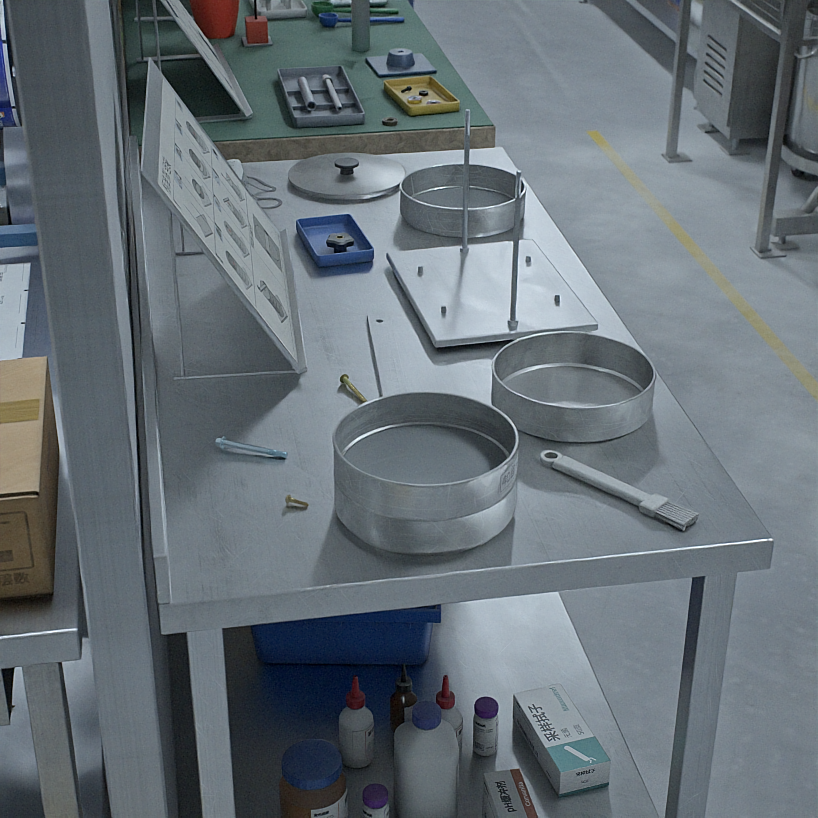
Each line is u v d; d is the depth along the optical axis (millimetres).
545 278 2163
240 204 2169
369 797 1933
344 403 1878
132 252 2618
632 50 6090
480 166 2477
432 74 3006
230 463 1753
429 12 6590
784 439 3410
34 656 1519
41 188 1275
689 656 1738
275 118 2769
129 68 3033
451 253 2240
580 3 6726
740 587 2920
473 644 2335
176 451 1777
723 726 2573
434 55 3120
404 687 2120
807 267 4235
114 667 1532
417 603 1575
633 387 1913
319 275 2213
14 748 2232
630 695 2642
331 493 1698
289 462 1756
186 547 1605
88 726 2274
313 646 2266
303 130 2711
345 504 1612
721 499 1689
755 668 2708
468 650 2322
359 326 2067
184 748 2522
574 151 5059
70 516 1692
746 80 4895
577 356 1958
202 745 1649
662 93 5605
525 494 1697
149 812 1634
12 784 2167
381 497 1563
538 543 1613
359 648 2267
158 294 2154
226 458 1763
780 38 4047
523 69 5864
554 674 2273
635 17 6523
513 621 2386
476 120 2762
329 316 2094
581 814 2022
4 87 2333
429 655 2312
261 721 2180
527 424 1805
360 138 2706
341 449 1671
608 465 1752
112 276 1327
